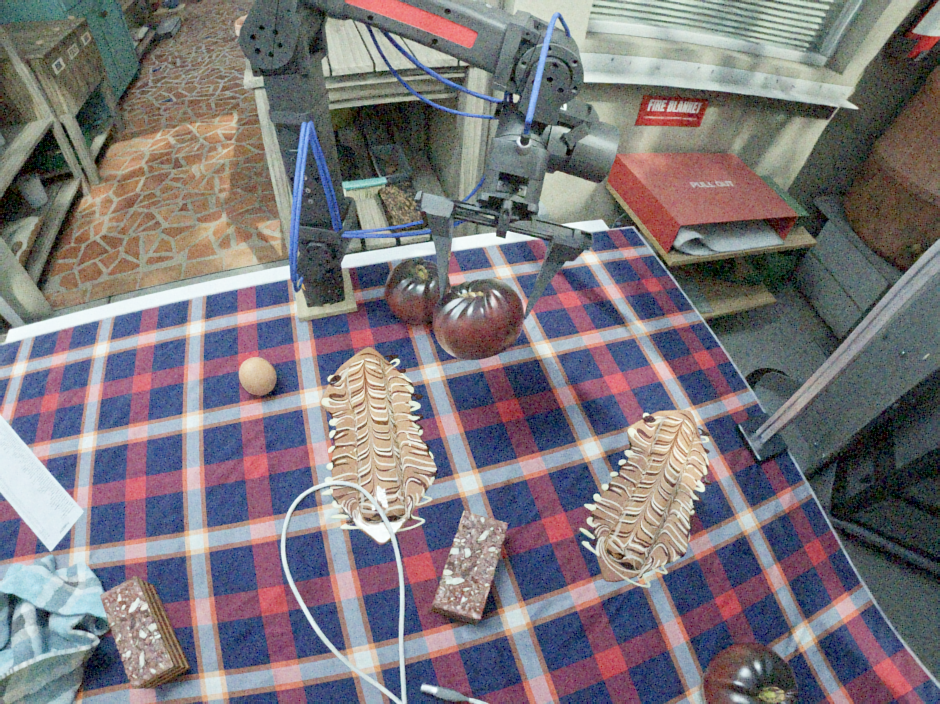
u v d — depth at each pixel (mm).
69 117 1856
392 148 1901
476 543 455
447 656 421
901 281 349
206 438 543
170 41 3702
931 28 1143
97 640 356
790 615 442
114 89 2609
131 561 442
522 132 327
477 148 1305
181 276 1781
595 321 694
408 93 1201
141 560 445
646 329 691
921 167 1276
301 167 439
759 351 1724
